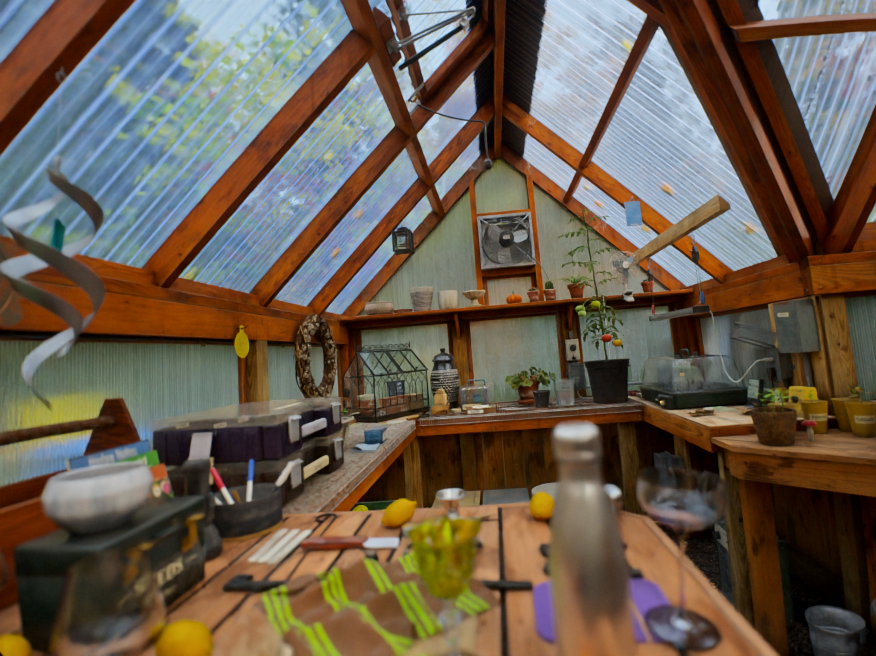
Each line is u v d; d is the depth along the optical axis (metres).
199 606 0.647
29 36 0.745
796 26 1.257
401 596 0.596
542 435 3.005
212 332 1.570
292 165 1.597
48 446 1.023
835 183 1.669
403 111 1.767
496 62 2.100
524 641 0.518
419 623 0.553
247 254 1.752
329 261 2.413
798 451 1.370
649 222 2.450
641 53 1.520
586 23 1.691
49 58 0.737
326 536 0.834
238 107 1.238
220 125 1.225
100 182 1.057
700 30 1.242
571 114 2.292
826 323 1.666
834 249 1.716
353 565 0.659
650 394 2.423
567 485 0.411
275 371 2.147
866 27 1.252
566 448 0.411
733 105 1.371
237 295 1.770
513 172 3.170
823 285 1.656
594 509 0.396
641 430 2.957
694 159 1.881
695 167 1.928
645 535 0.774
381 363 2.599
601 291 3.044
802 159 1.595
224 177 1.350
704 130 1.709
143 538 0.611
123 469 0.683
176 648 0.493
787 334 1.756
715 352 2.676
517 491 2.729
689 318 2.879
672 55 1.518
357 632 0.523
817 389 1.716
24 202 0.958
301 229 1.959
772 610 1.515
